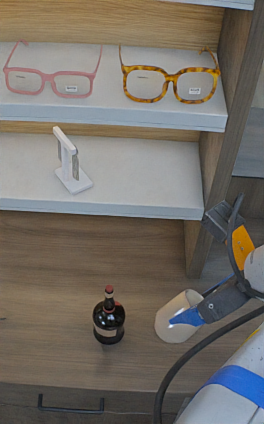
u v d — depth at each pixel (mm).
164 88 782
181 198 975
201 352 1030
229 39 797
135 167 1017
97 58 867
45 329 1041
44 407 1036
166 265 1158
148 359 1015
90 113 796
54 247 1168
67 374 983
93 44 894
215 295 688
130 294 1106
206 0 642
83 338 1034
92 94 804
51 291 1097
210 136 940
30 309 1067
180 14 847
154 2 830
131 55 879
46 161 1013
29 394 1062
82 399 1073
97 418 1177
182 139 1070
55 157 1021
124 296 1102
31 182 977
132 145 1055
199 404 310
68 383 972
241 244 684
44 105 784
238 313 1091
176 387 980
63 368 990
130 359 1012
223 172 883
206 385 330
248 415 298
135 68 760
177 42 891
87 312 1072
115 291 1108
